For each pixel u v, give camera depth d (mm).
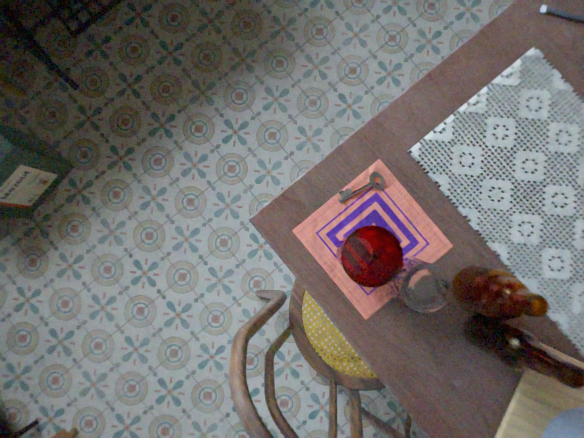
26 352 1407
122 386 1401
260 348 1408
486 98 684
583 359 659
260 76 1463
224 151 1447
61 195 1439
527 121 677
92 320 1413
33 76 1463
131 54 1468
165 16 1476
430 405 655
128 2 1479
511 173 676
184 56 1467
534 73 685
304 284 666
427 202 673
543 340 660
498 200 674
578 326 662
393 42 1470
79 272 1423
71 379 1402
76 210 1436
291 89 1460
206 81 1462
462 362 658
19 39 1228
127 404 1397
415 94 684
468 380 657
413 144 679
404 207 672
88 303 1417
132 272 1423
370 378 951
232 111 1456
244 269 1423
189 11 1477
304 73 1464
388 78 1462
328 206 672
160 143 1449
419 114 682
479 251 669
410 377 657
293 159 1446
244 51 1468
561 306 663
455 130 680
